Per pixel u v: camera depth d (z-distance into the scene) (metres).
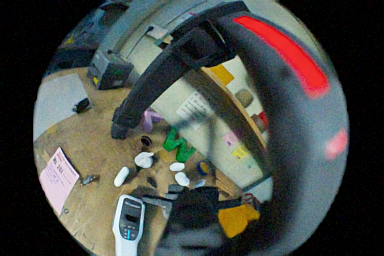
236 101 0.298
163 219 0.215
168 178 0.349
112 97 0.367
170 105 0.590
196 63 0.124
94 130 0.223
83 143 0.169
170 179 0.352
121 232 0.085
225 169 0.729
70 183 0.079
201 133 0.635
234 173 0.735
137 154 0.317
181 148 0.477
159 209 0.234
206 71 0.275
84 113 0.207
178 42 0.089
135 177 0.255
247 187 0.742
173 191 0.153
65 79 0.121
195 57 0.125
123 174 0.195
